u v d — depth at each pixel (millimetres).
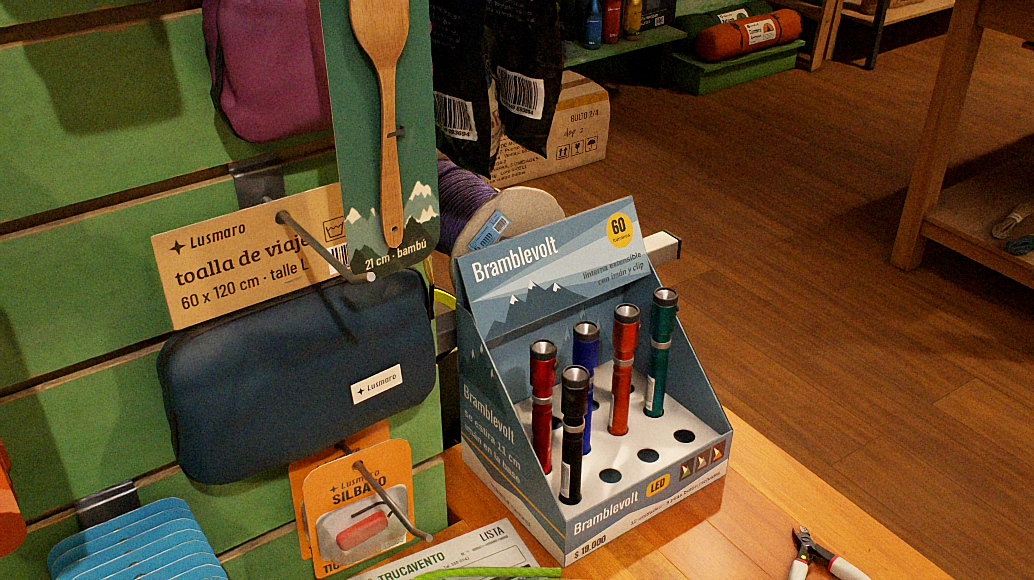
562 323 886
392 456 678
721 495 858
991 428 2266
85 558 577
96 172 512
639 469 827
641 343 921
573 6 3847
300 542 714
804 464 2166
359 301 595
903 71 4275
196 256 533
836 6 4155
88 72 486
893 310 2684
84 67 484
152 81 507
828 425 2277
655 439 859
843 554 800
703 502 851
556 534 778
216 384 556
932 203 2746
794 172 3414
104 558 585
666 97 4005
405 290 616
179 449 580
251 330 564
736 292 2760
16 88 470
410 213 527
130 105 506
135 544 594
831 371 2451
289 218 542
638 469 827
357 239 511
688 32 4011
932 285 2792
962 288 2779
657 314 820
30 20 459
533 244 805
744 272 2851
